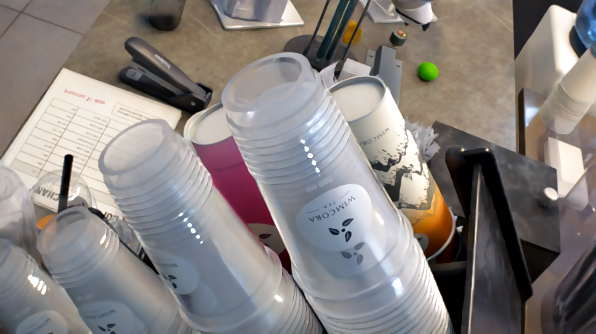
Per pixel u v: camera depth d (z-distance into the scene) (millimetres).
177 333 670
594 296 1154
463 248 709
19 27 2627
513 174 1202
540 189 1199
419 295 553
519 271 798
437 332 579
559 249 1121
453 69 1658
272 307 601
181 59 1407
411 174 629
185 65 1399
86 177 1157
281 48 1518
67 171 894
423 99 1552
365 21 1674
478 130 1542
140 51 1269
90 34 1377
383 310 533
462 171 709
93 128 1226
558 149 1559
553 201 1158
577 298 1218
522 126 1635
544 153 1571
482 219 667
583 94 1562
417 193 639
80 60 1325
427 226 656
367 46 1613
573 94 1572
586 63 1531
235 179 653
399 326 549
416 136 1076
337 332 567
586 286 1196
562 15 1878
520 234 1115
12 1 2706
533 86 1829
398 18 1706
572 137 1653
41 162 1147
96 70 1320
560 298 1276
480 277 625
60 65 2566
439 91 1587
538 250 1120
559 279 1346
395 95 1526
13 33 2598
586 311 1178
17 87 2439
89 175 1161
